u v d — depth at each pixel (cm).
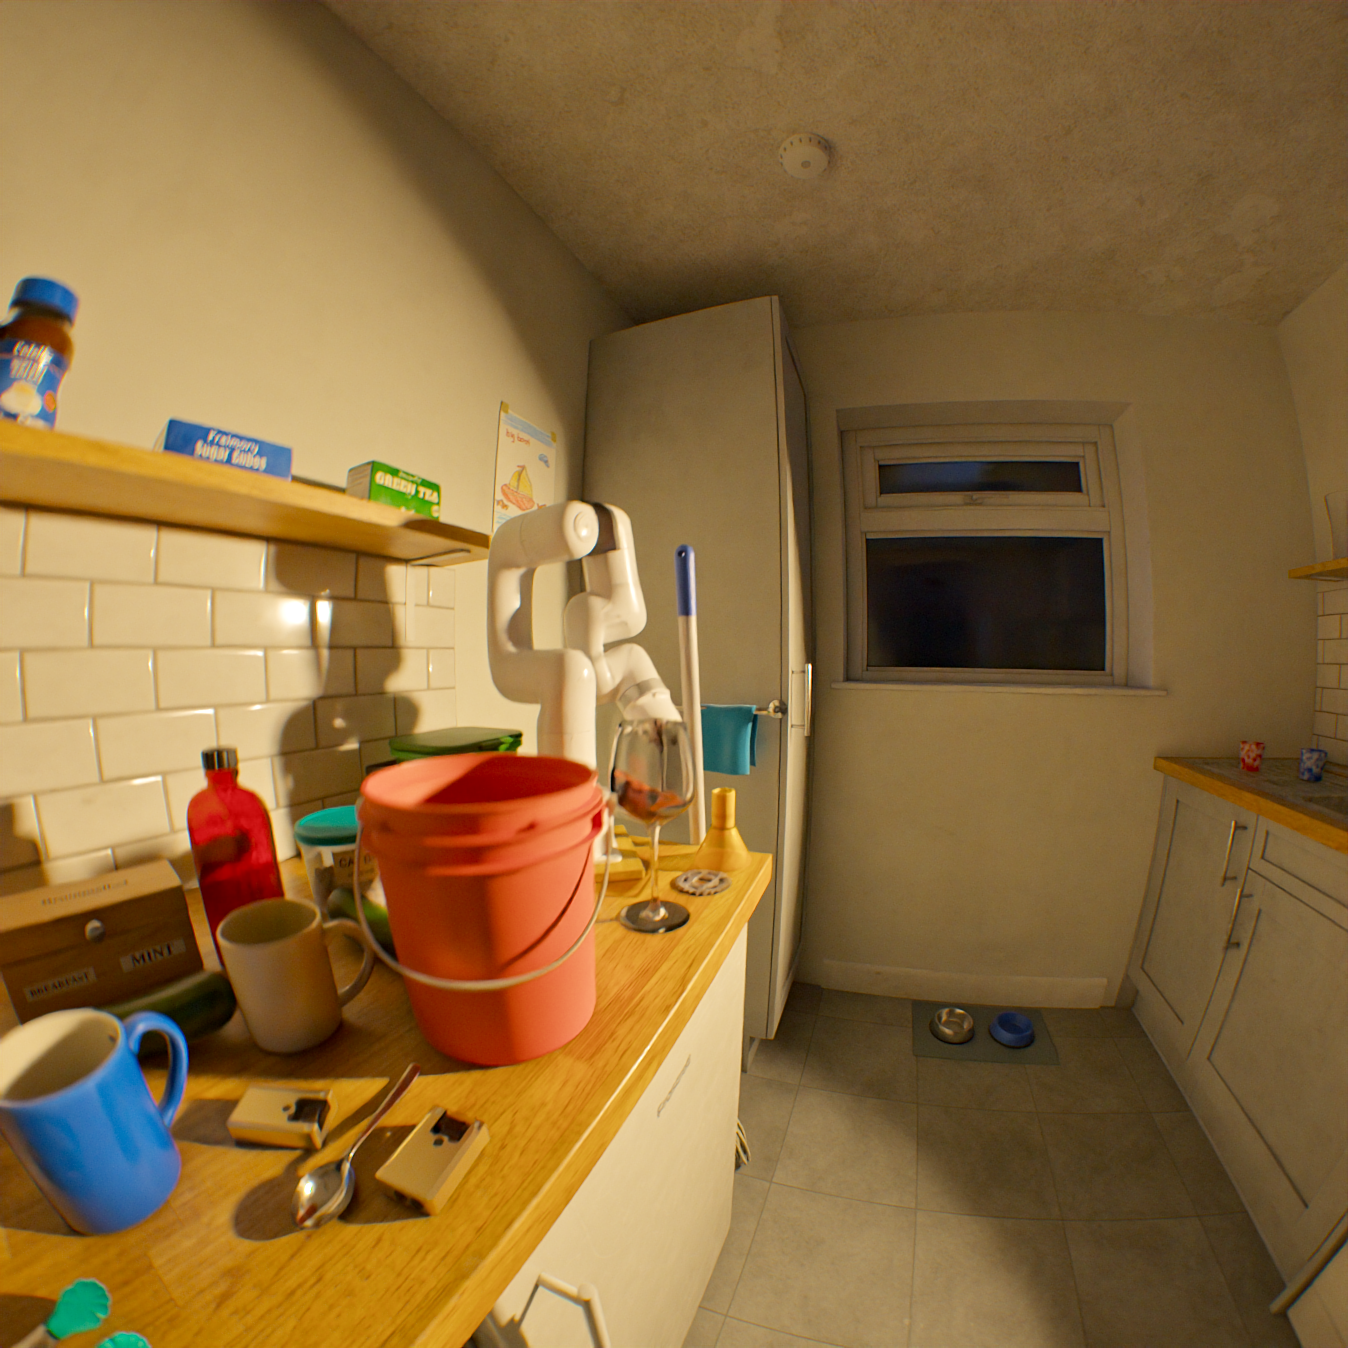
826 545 155.0
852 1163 88.0
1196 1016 81.4
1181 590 114.0
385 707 75.7
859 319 143.1
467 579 93.2
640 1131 34.4
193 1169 14.2
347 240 55.8
